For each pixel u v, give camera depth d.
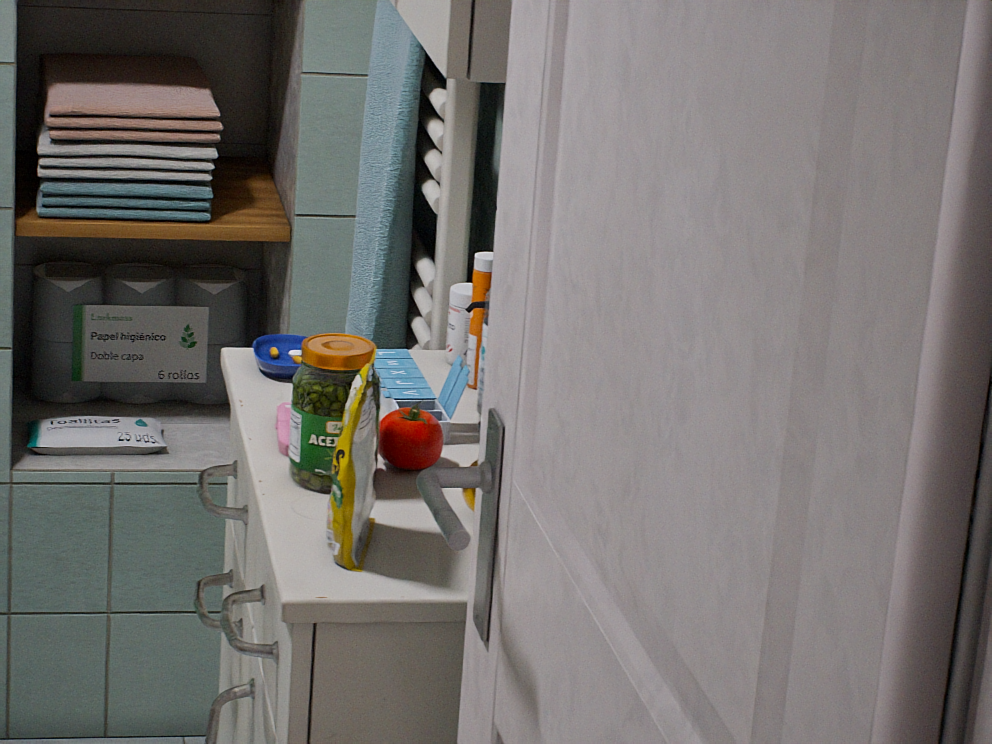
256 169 3.856
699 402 1.467
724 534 1.422
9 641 3.681
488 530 1.967
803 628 1.283
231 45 3.867
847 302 1.223
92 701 3.733
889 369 1.170
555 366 1.797
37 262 3.924
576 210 1.740
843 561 1.228
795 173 1.307
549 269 1.843
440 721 2.237
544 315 1.858
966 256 1.122
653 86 1.558
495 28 2.030
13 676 3.698
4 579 3.647
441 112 2.809
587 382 1.712
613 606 1.668
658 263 1.548
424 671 2.218
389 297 2.948
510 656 1.917
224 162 3.882
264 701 2.410
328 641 2.193
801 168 1.298
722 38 1.425
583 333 1.722
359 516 2.230
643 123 1.580
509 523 1.921
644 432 1.578
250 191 3.732
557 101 1.811
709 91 1.448
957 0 1.094
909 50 1.146
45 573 3.655
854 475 1.214
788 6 1.317
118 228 3.522
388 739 2.233
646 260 1.573
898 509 1.159
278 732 2.285
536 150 1.835
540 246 1.848
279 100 3.746
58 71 3.657
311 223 3.555
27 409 3.837
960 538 1.168
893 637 1.178
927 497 1.158
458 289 2.764
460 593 2.201
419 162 2.981
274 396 2.648
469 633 2.058
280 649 2.277
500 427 1.933
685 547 1.494
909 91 1.146
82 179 3.531
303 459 2.396
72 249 3.927
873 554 1.189
